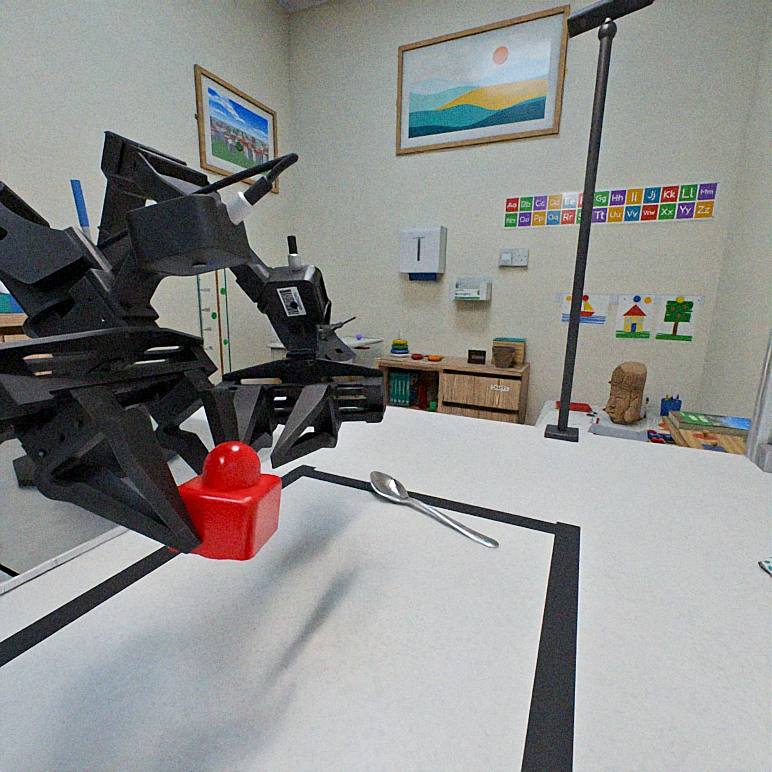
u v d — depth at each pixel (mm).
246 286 470
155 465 200
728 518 512
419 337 2468
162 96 1821
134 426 193
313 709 264
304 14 2414
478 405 2059
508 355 1985
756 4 1624
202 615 339
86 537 426
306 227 2661
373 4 2239
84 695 270
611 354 2054
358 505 523
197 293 2089
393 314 2512
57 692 272
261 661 298
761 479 628
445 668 296
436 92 2174
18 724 251
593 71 1882
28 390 168
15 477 558
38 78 1423
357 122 2394
